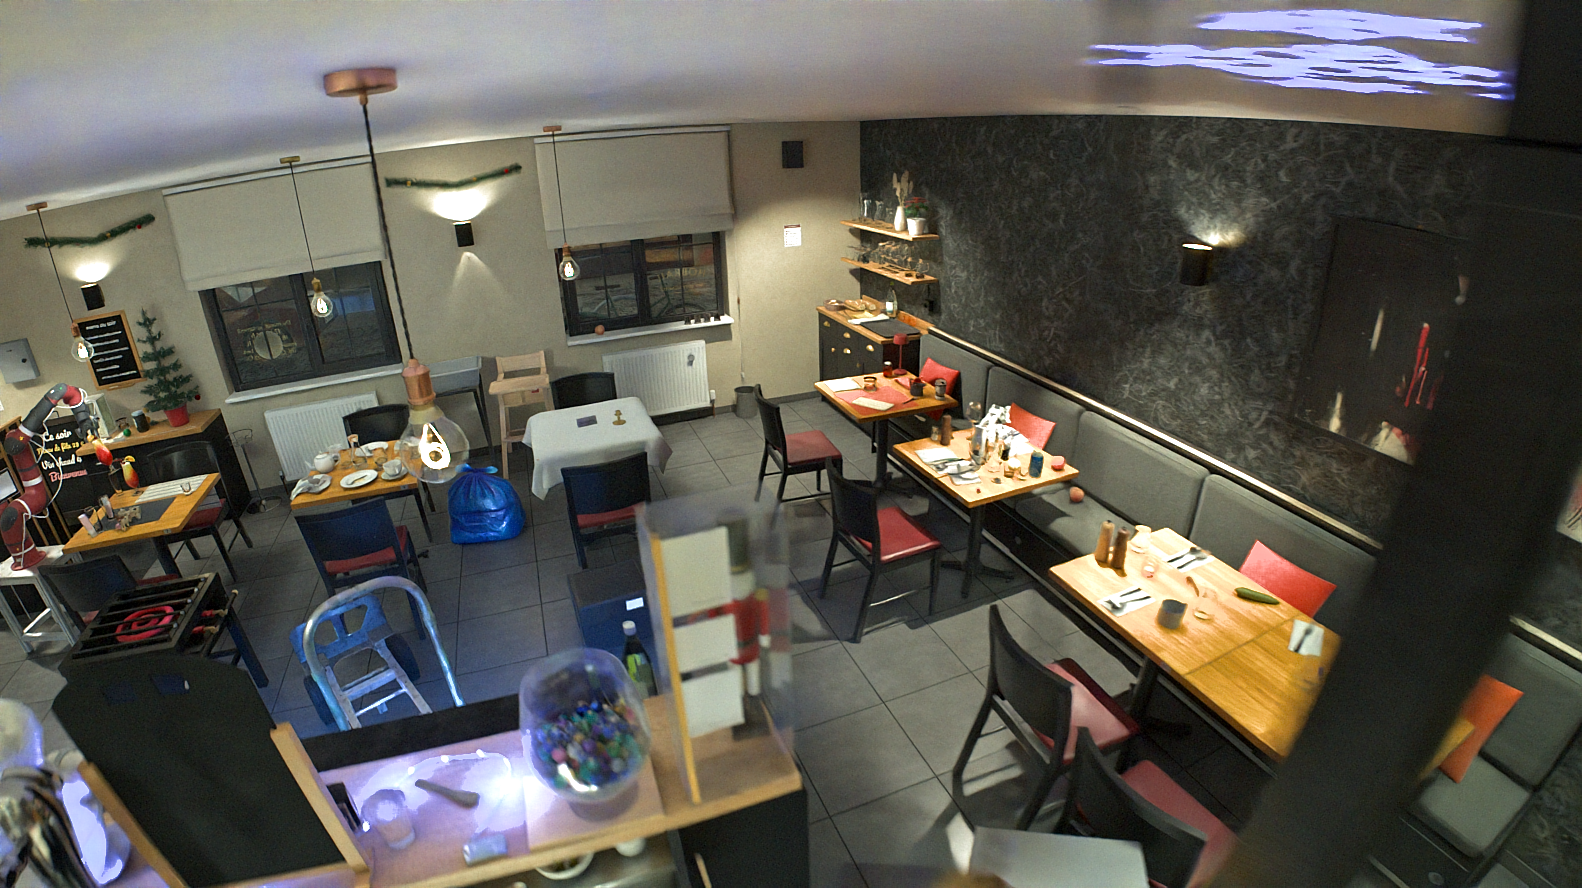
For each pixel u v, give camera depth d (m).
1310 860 0.243
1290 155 2.403
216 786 0.926
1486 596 0.174
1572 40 0.127
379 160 4.465
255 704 0.905
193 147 1.498
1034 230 3.969
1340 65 0.840
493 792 1.287
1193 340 3.064
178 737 0.874
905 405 4.278
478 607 3.722
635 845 1.329
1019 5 0.656
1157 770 2.053
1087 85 1.602
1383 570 0.208
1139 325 3.365
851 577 3.923
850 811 2.509
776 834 1.776
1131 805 1.568
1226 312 2.860
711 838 1.687
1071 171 3.579
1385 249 2.109
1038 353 4.161
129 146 1.163
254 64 0.640
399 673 2.841
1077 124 3.454
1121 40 0.158
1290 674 2.009
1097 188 3.433
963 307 4.821
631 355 5.639
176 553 3.850
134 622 2.497
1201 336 3.016
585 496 3.501
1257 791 0.269
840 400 4.388
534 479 3.774
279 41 0.557
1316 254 2.398
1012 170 4.032
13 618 3.055
